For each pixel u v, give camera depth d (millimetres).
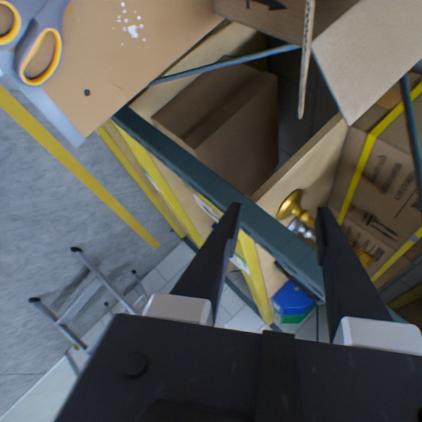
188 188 1096
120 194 1757
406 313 1215
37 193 1393
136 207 1925
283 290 1253
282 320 1560
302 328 2072
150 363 69
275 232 451
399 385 60
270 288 1124
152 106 785
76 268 1913
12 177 1266
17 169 1259
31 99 341
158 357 70
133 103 742
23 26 284
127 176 1703
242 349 70
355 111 388
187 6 392
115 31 354
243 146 839
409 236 699
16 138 1177
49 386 2680
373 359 65
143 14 362
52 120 372
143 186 1629
